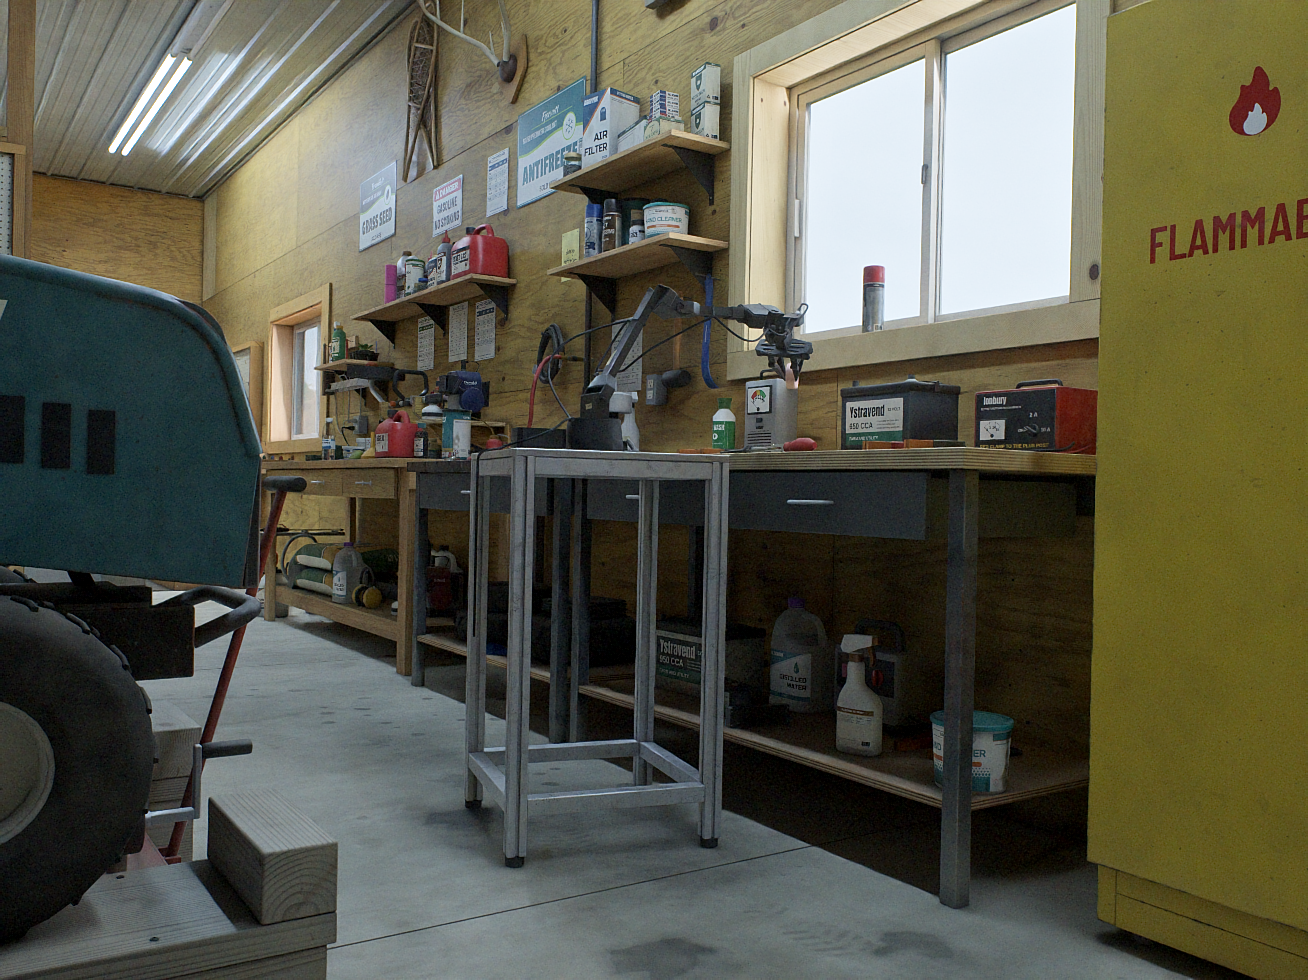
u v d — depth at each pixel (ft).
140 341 4.690
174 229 33.327
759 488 8.585
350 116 22.720
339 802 9.029
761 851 8.029
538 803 7.617
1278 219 5.658
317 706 12.911
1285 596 5.601
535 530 15.292
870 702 8.203
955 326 9.469
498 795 7.855
